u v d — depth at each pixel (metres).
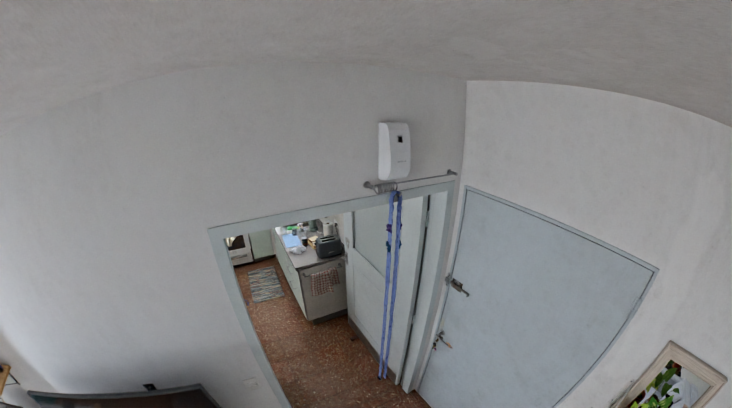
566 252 0.770
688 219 0.314
